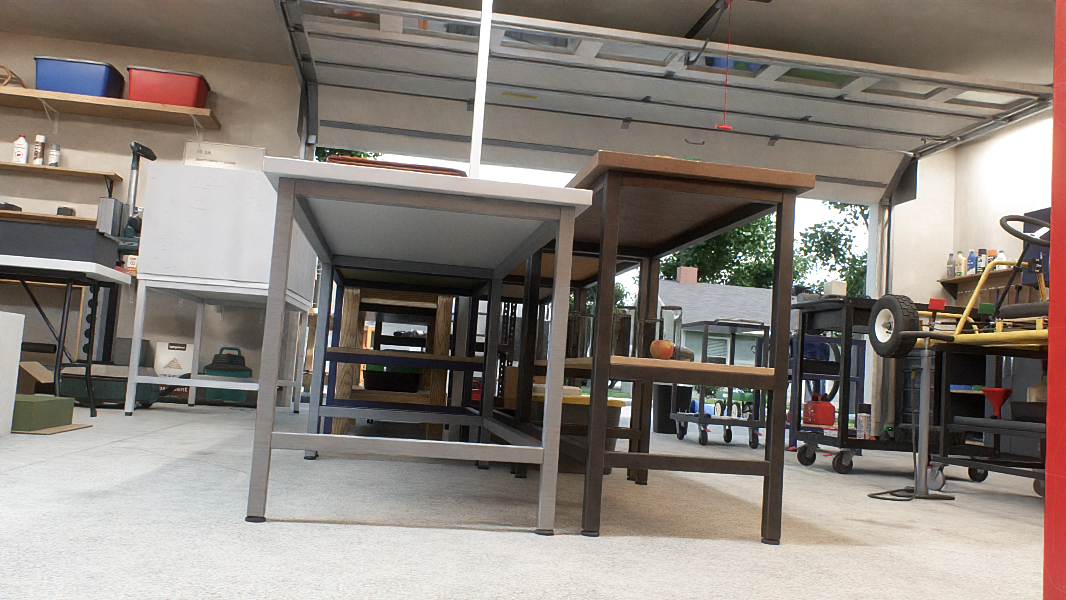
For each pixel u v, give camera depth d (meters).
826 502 3.073
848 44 5.880
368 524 2.005
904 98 6.104
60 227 4.084
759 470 2.129
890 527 2.562
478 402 5.607
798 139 7.282
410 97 6.803
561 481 3.137
